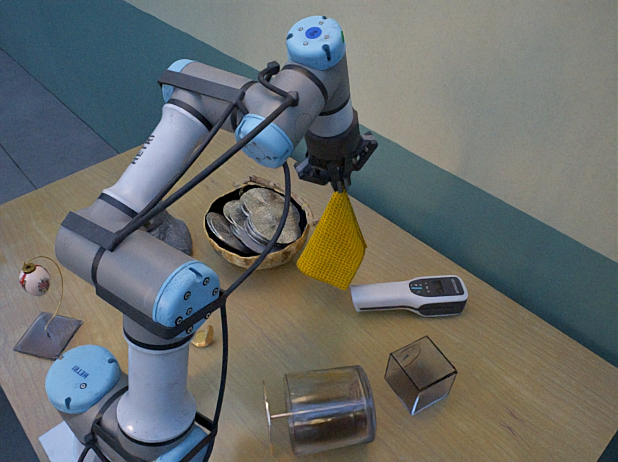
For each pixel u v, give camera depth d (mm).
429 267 1052
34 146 2702
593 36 702
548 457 762
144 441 545
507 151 896
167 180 548
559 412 815
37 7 2558
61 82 2865
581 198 830
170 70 568
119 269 473
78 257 497
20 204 1205
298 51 520
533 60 783
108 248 478
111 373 626
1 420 1568
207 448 617
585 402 828
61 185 1259
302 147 1368
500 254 1019
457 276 961
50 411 818
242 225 993
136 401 540
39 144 2716
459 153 978
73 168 2553
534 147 852
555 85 776
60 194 1233
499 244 1009
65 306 978
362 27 1013
